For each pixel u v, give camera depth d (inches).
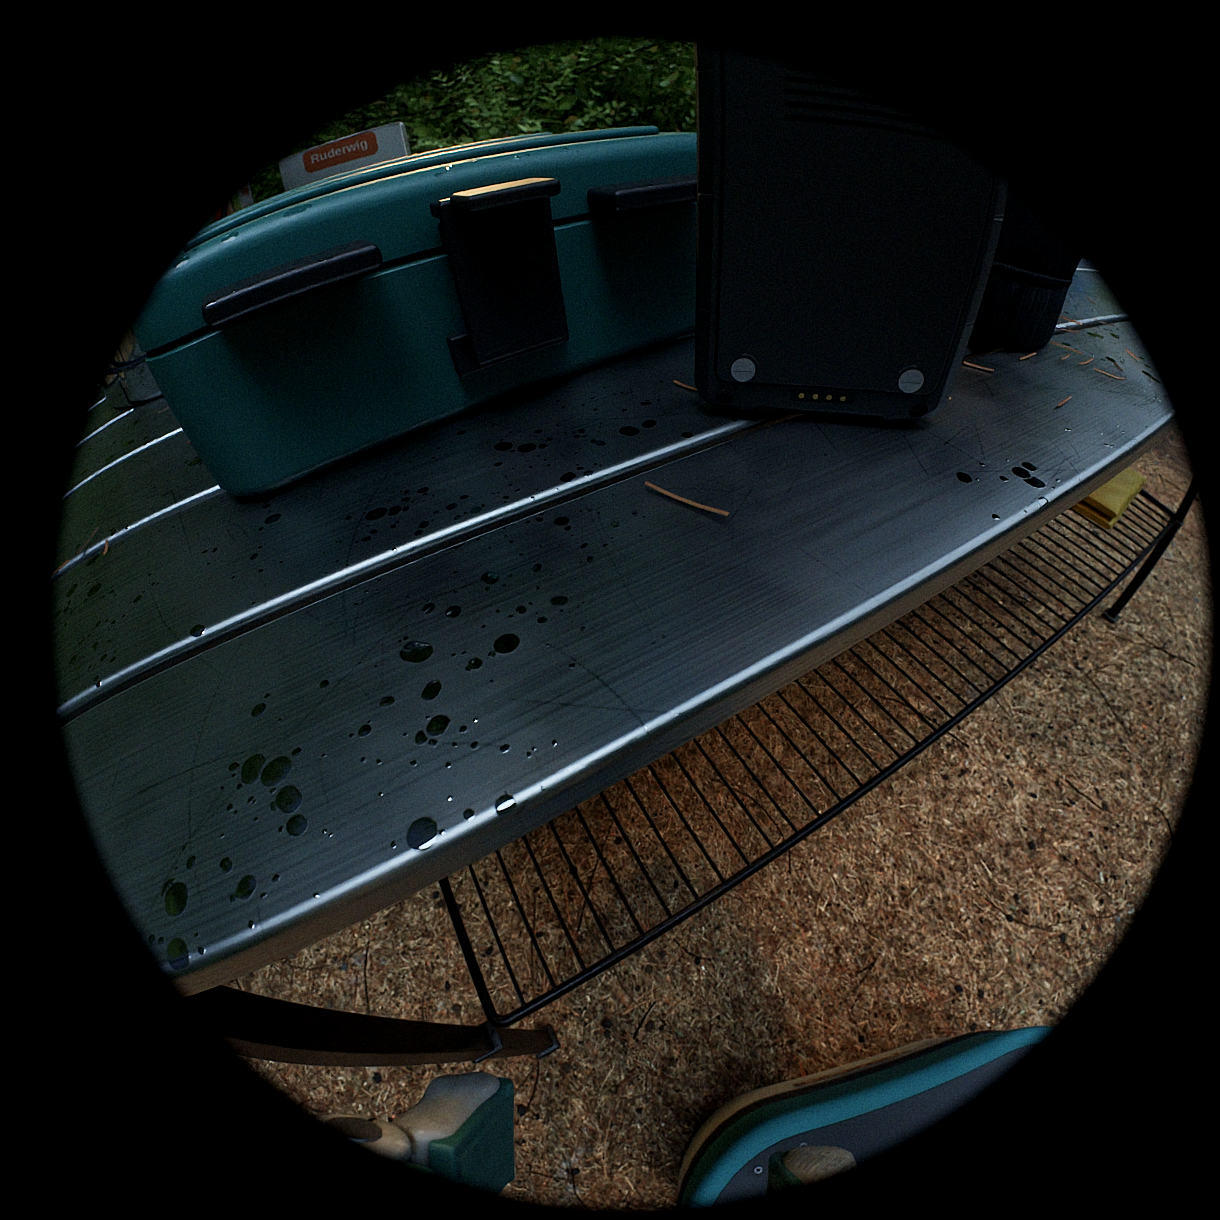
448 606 4.26
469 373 6.00
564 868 30.12
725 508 4.90
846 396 5.54
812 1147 2.63
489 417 6.47
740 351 5.37
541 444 5.92
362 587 4.49
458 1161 1.99
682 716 3.48
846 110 3.50
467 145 7.30
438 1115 2.29
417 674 3.81
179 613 4.45
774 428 5.85
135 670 4.07
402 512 5.21
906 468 5.19
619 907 28.50
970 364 6.86
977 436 5.58
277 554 4.92
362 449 5.96
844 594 4.07
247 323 4.42
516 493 5.29
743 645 3.80
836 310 4.84
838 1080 17.38
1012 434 5.60
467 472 5.63
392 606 4.30
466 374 5.99
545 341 6.02
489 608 4.22
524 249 5.20
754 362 5.43
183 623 4.36
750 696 3.76
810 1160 2.44
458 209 4.46
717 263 4.76
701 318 5.29
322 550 4.89
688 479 5.26
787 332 5.12
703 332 5.38
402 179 4.54
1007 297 6.60
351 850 2.95
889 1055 19.83
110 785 3.25
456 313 5.61
